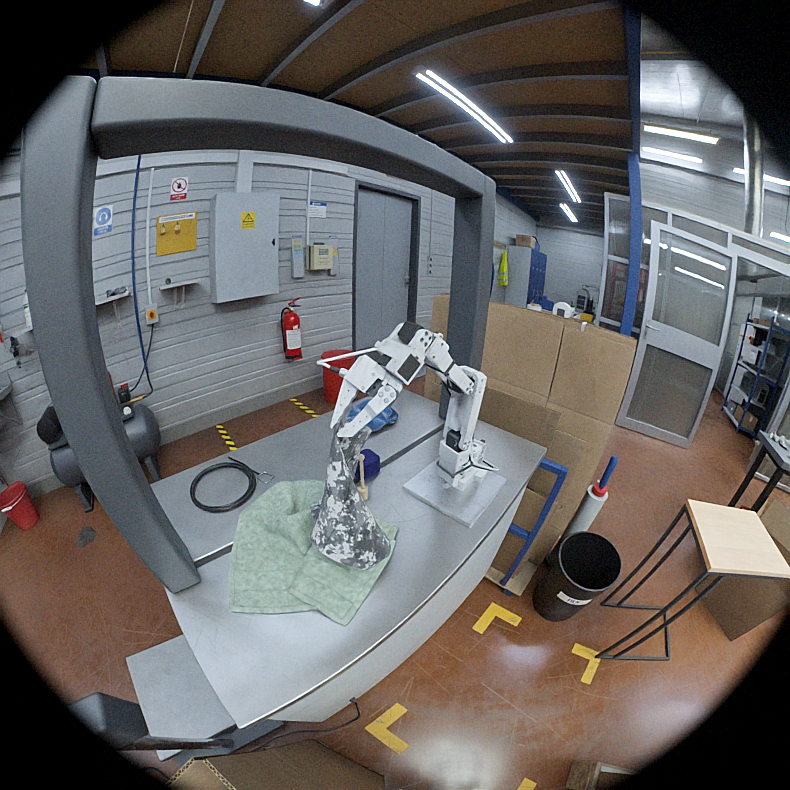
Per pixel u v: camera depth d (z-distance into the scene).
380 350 0.381
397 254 3.192
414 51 0.886
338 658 0.267
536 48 0.683
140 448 1.323
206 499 0.510
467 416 0.487
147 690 0.325
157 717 0.256
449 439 0.529
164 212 1.285
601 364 0.750
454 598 0.695
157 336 1.592
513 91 1.286
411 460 0.689
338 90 1.389
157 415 1.737
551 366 0.874
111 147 0.117
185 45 0.474
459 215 0.630
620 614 0.743
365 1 0.480
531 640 0.768
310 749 0.295
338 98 1.657
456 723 0.479
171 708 0.310
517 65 0.923
